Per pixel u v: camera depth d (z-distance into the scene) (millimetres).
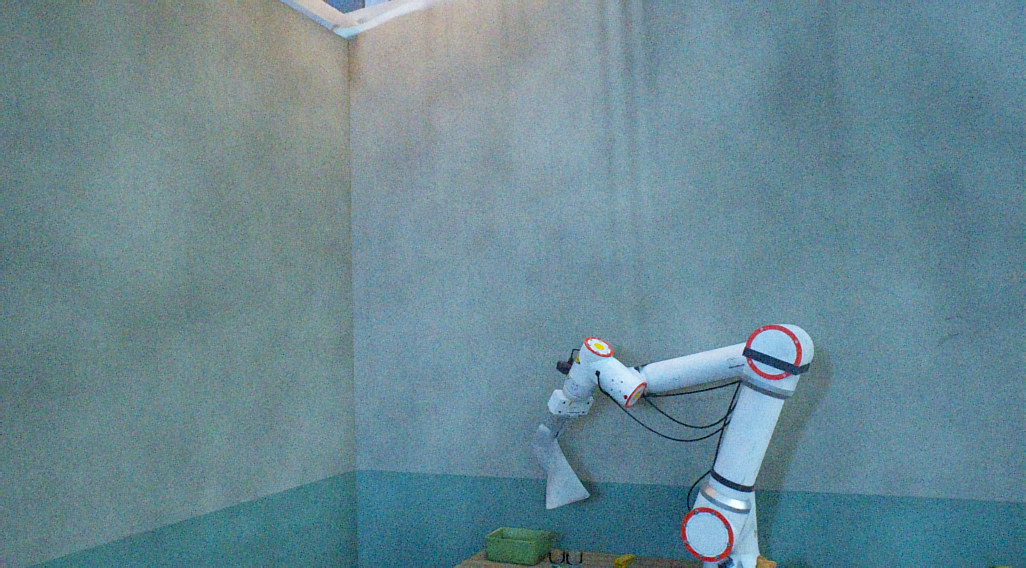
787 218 1775
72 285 1468
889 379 1656
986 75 1615
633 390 1686
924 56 1671
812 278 1741
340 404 2226
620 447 1915
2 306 1342
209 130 1828
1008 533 1540
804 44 1786
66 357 1446
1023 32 1591
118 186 1580
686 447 1841
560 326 2011
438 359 2171
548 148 2064
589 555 1888
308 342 2112
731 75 1857
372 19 2367
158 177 1677
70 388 1448
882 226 1684
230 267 1859
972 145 1617
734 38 1861
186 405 1702
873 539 1647
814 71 1772
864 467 1665
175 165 1724
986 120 1609
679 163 1900
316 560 2072
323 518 2114
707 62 1886
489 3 2181
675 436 1855
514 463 2042
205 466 1739
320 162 2223
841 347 1703
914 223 1656
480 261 2133
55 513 1403
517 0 2141
